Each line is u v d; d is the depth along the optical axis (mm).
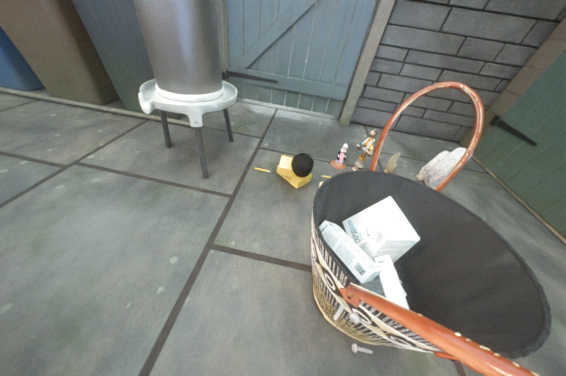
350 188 524
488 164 1256
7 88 1310
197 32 617
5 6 963
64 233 616
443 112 1433
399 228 460
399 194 523
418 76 1322
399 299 407
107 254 584
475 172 1222
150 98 748
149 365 423
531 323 290
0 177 750
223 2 1194
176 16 576
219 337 471
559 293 667
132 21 909
